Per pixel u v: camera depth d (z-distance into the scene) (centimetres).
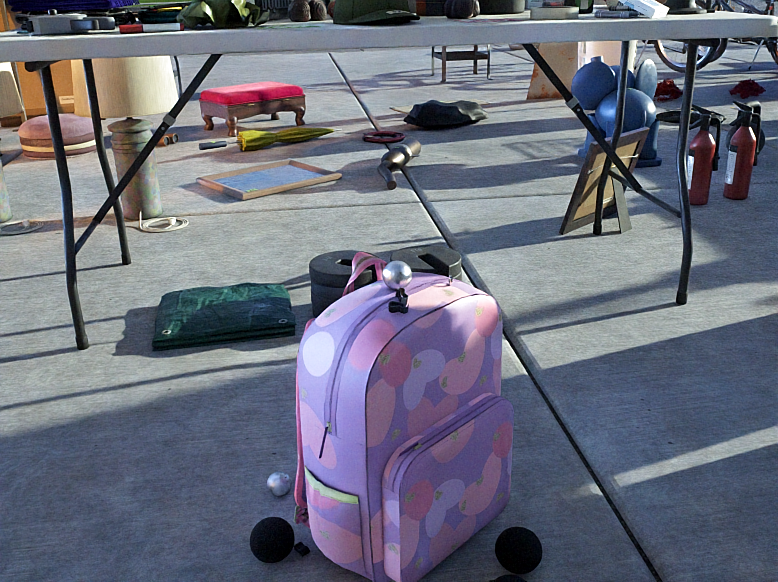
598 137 222.7
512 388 169.5
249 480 140.6
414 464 105.8
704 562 118.6
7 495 137.6
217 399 167.7
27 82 476.0
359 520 109.1
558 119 468.0
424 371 108.3
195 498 136.0
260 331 194.4
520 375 174.8
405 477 105.1
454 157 378.5
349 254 209.2
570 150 388.1
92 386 174.1
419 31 167.3
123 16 193.8
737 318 200.4
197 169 366.7
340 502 108.5
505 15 198.4
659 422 155.6
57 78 479.9
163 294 223.6
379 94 577.2
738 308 206.2
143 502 135.2
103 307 215.7
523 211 292.4
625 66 234.3
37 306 217.3
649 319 201.0
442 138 421.8
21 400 168.8
